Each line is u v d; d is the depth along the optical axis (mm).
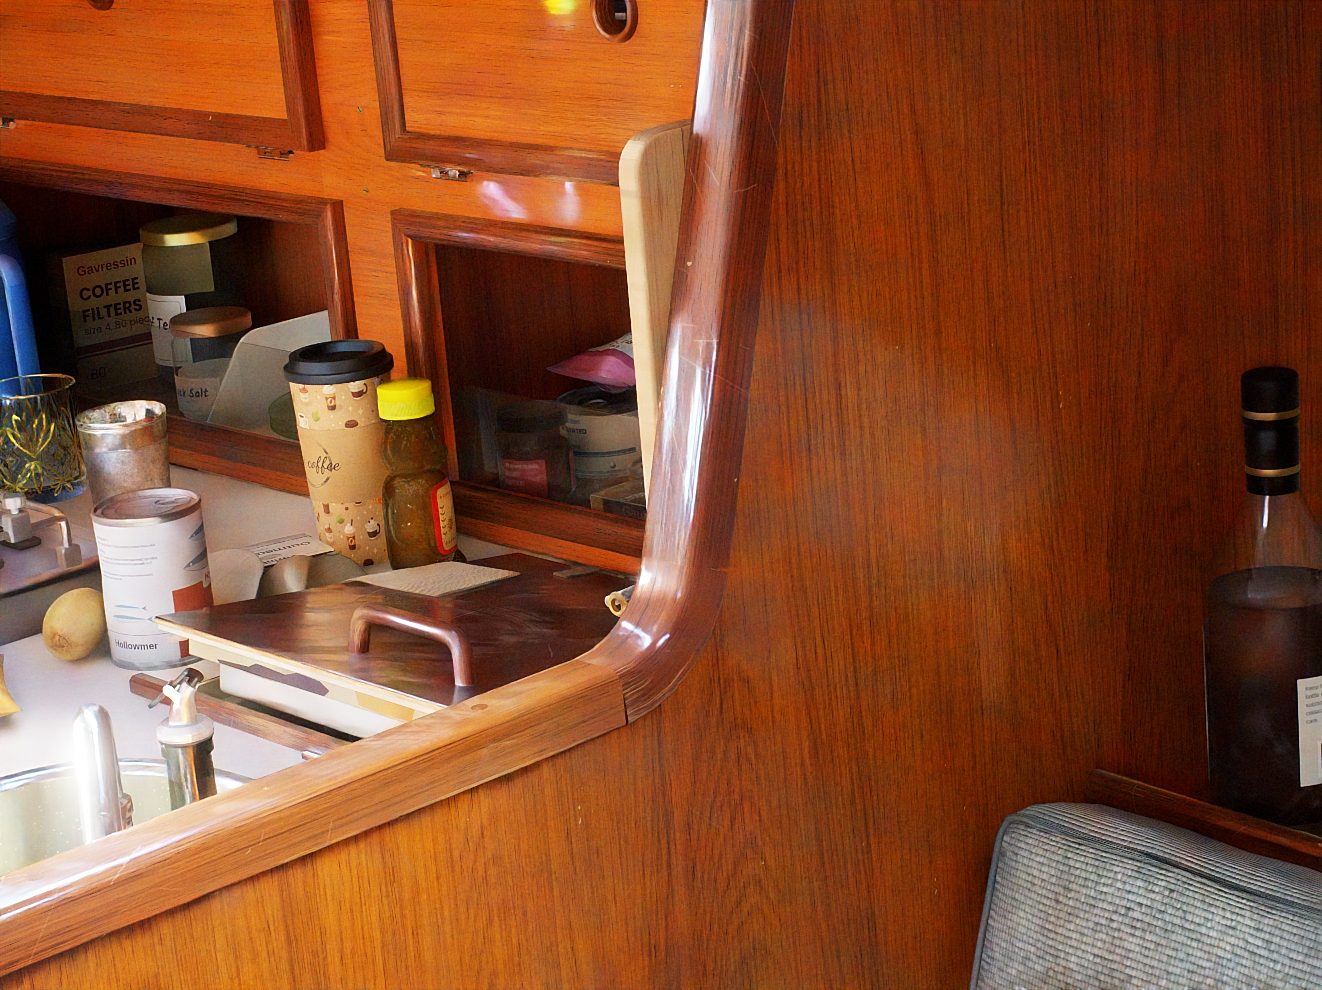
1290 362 2051
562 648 2020
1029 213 1849
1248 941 1732
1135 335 1935
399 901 1591
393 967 1595
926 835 1868
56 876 1448
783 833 1781
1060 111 1855
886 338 1780
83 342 2906
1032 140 1842
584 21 2133
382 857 1579
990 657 1885
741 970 1774
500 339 2487
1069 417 1903
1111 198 1900
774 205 1703
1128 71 1893
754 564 1733
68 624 2162
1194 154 1949
